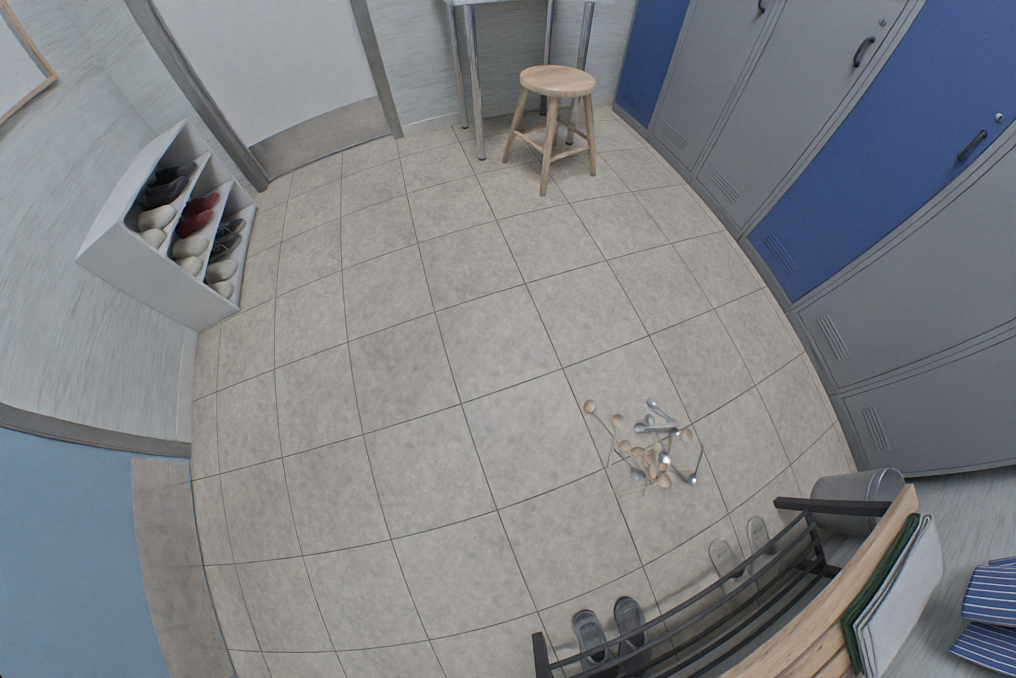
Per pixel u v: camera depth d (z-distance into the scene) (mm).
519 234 1121
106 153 462
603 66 1357
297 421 831
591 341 949
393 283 1034
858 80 387
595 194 1223
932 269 390
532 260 1072
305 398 863
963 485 316
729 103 852
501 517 742
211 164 907
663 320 980
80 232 402
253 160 1168
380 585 648
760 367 909
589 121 1018
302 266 1076
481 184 1242
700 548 685
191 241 796
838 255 690
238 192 1104
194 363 898
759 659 245
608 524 730
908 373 512
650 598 634
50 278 300
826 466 748
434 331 960
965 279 300
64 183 311
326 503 735
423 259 1075
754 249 1048
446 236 1119
